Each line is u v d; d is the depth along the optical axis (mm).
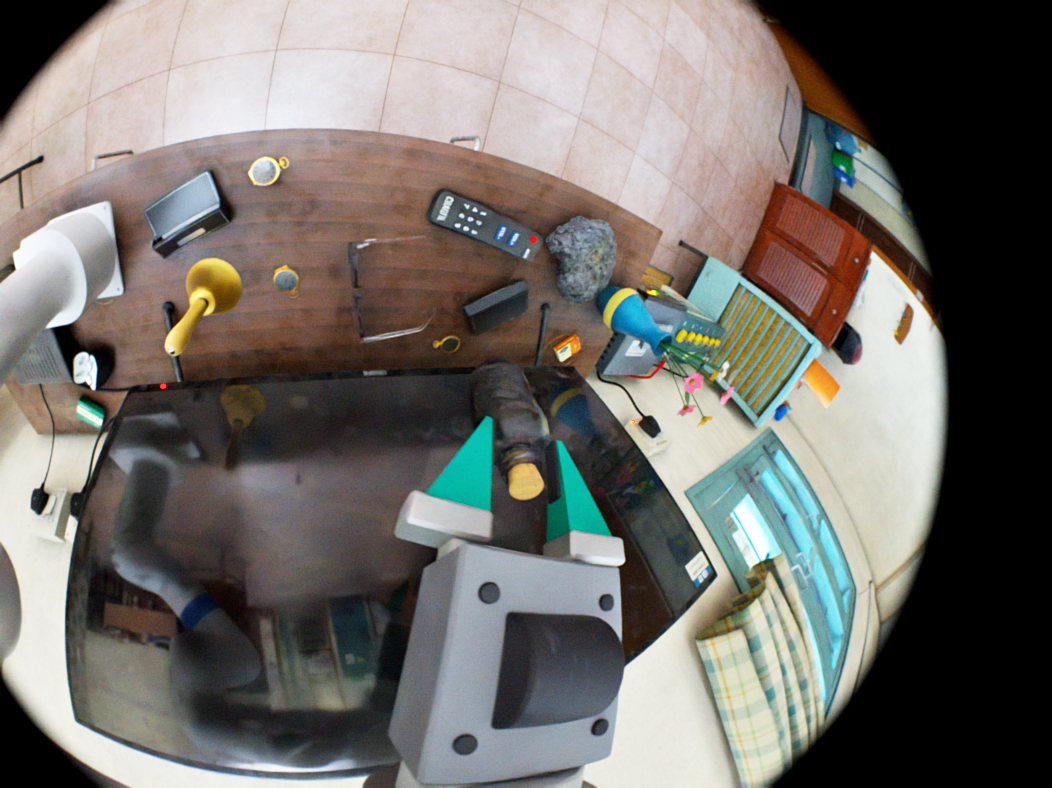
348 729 122
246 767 72
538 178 321
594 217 378
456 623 63
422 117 589
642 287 624
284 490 254
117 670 80
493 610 68
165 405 284
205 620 151
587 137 686
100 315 250
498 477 314
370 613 194
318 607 188
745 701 123
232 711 106
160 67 213
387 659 169
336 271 352
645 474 353
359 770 97
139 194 186
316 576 206
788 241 861
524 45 439
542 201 347
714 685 199
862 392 572
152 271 256
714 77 388
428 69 483
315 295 366
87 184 133
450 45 432
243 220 267
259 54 328
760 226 1057
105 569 137
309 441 301
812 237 666
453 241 365
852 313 589
